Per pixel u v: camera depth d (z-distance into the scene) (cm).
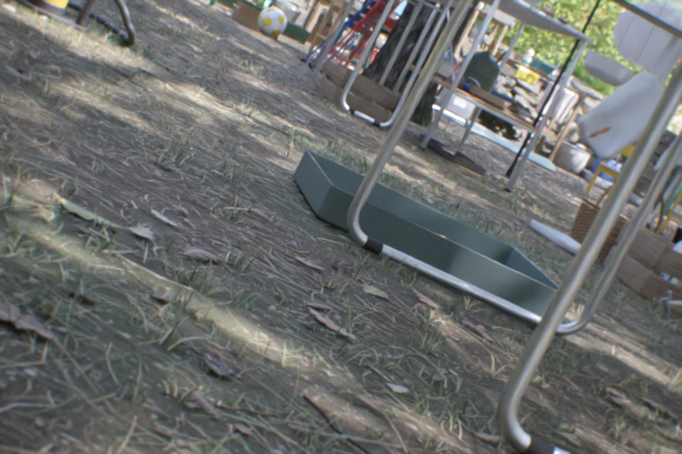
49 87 238.3
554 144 1409.8
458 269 246.7
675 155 235.9
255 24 957.8
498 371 181.6
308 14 1316.8
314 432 117.9
